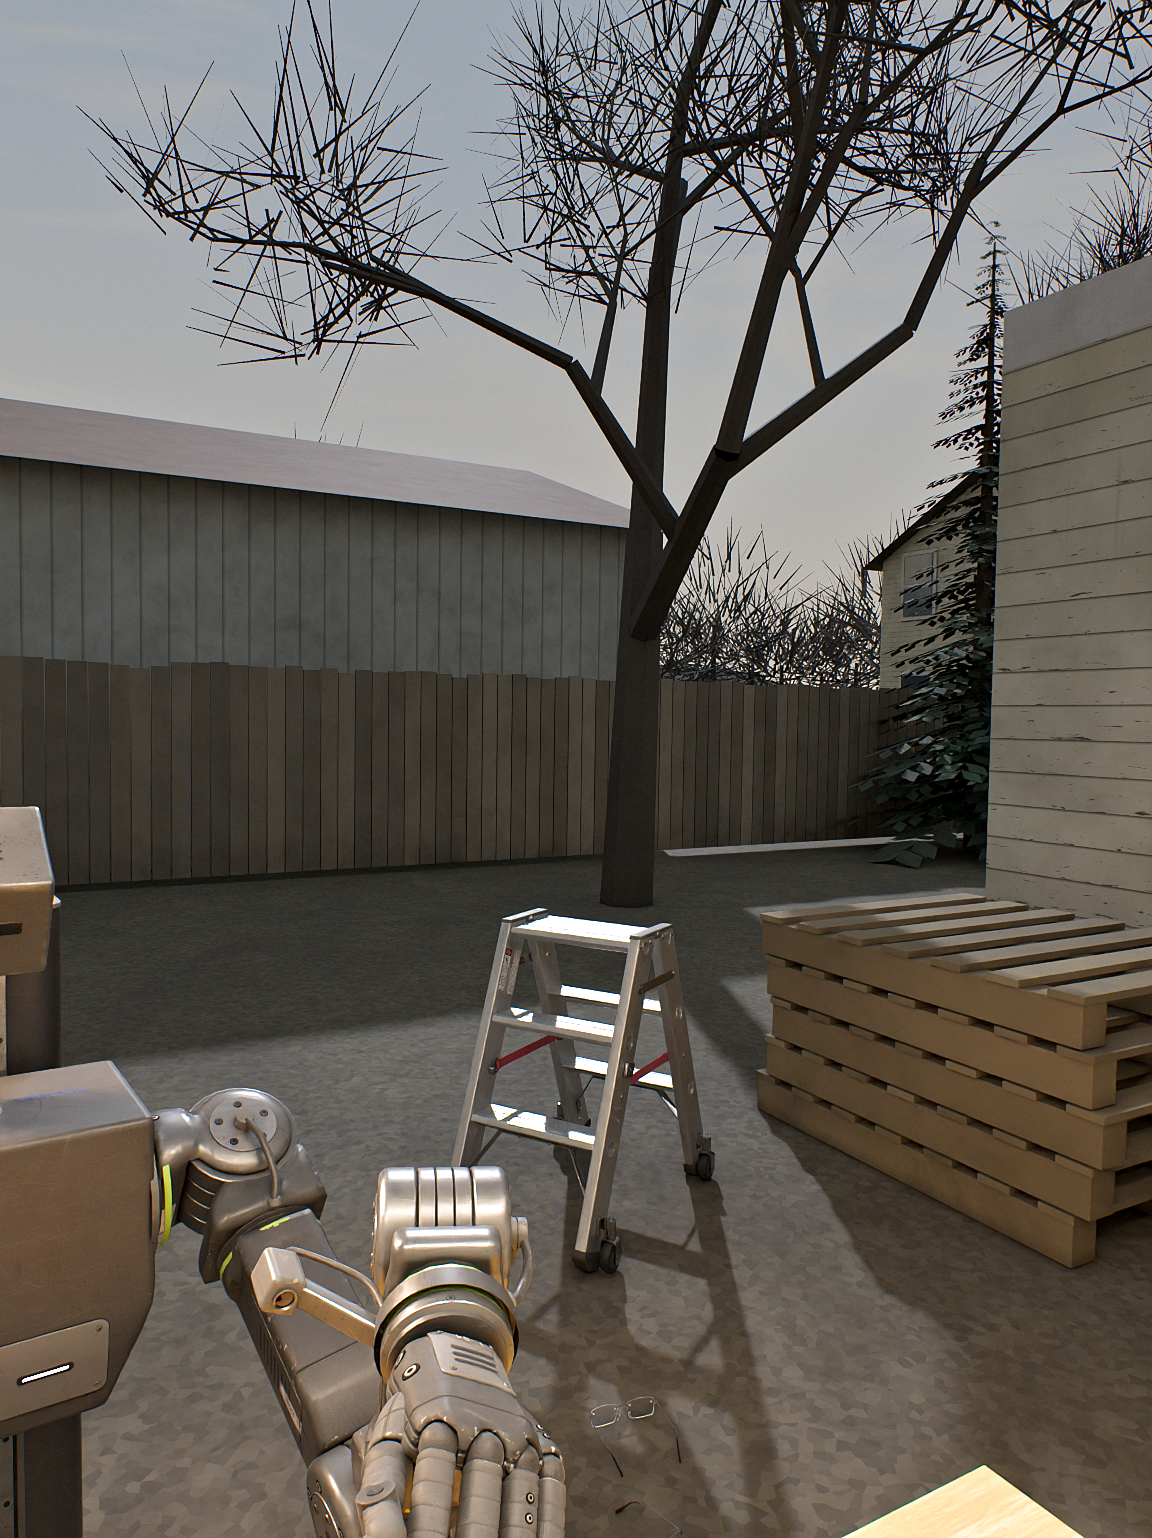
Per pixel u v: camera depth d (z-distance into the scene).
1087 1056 2.501
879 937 3.184
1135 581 3.952
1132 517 3.959
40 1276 0.774
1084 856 4.150
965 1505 0.789
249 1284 0.795
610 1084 2.580
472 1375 0.425
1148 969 2.895
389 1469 0.377
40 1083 0.883
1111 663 4.041
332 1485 0.666
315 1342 0.751
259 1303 0.485
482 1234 0.506
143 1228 0.814
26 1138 0.769
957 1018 2.836
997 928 3.440
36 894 0.739
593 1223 2.504
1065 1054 2.552
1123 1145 2.515
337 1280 0.795
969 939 3.166
